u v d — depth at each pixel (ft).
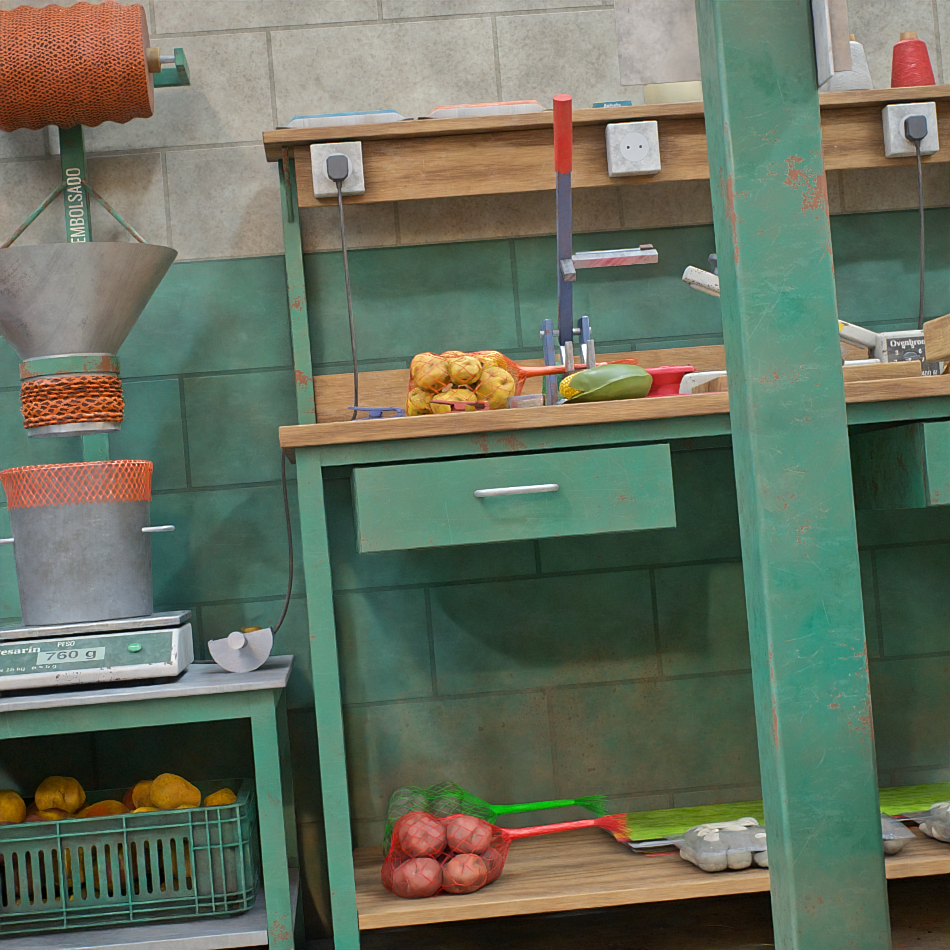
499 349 11.970
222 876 10.121
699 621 12.004
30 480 10.392
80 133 11.614
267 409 11.869
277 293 11.893
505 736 11.907
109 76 10.961
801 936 5.317
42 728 9.732
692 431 9.785
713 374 11.014
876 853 5.336
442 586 11.908
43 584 10.394
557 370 10.640
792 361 5.359
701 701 11.991
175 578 11.806
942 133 11.633
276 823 9.787
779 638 5.335
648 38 5.754
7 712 9.724
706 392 10.534
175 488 11.820
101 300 10.405
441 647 11.897
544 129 11.479
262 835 9.781
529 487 9.579
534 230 12.005
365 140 11.412
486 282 11.977
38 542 10.392
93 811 10.463
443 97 11.991
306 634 11.847
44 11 11.024
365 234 11.937
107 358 10.600
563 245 10.803
